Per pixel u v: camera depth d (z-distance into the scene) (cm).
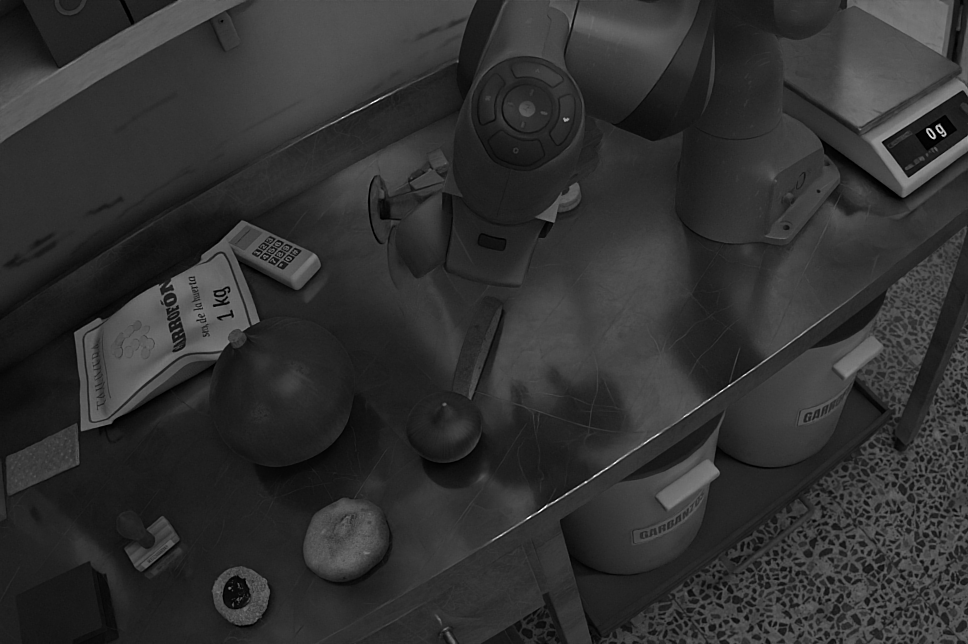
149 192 102.4
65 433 91.3
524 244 62.6
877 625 136.1
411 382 86.9
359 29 103.9
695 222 92.0
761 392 129.4
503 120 48.8
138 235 101.8
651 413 78.8
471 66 53.8
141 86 92.4
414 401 85.2
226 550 77.6
